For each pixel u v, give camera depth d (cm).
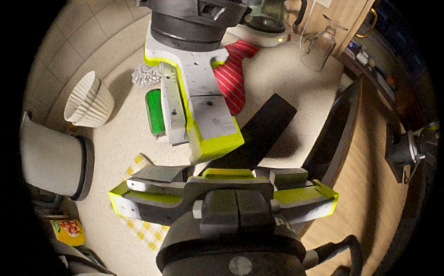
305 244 13.1
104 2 11.1
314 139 21.3
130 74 27.8
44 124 12.1
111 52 25.1
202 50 6.9
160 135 17.8
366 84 25.4
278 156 20.3
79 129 22.0
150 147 20.7
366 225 12.4
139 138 21.3
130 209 6.4
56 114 16.3
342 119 124.3
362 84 25.2
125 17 20.8
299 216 7.2
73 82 18.5
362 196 14.9
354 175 16.5
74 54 14.2
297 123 22.4
